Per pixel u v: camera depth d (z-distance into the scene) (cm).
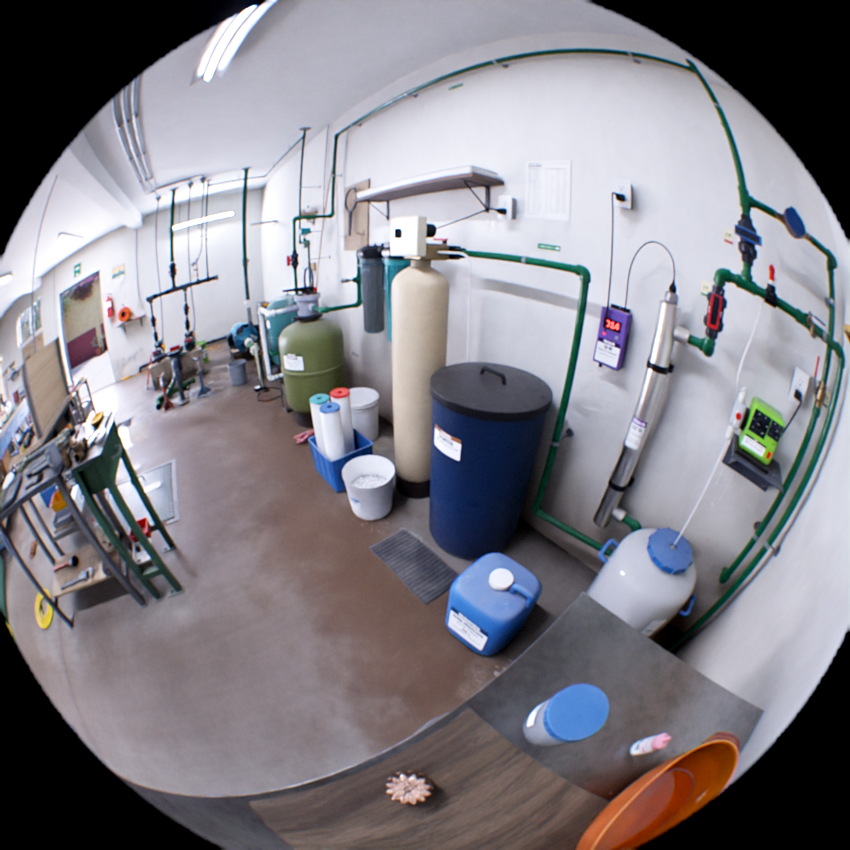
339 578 140.1
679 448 94.6
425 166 138.5
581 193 88.2
